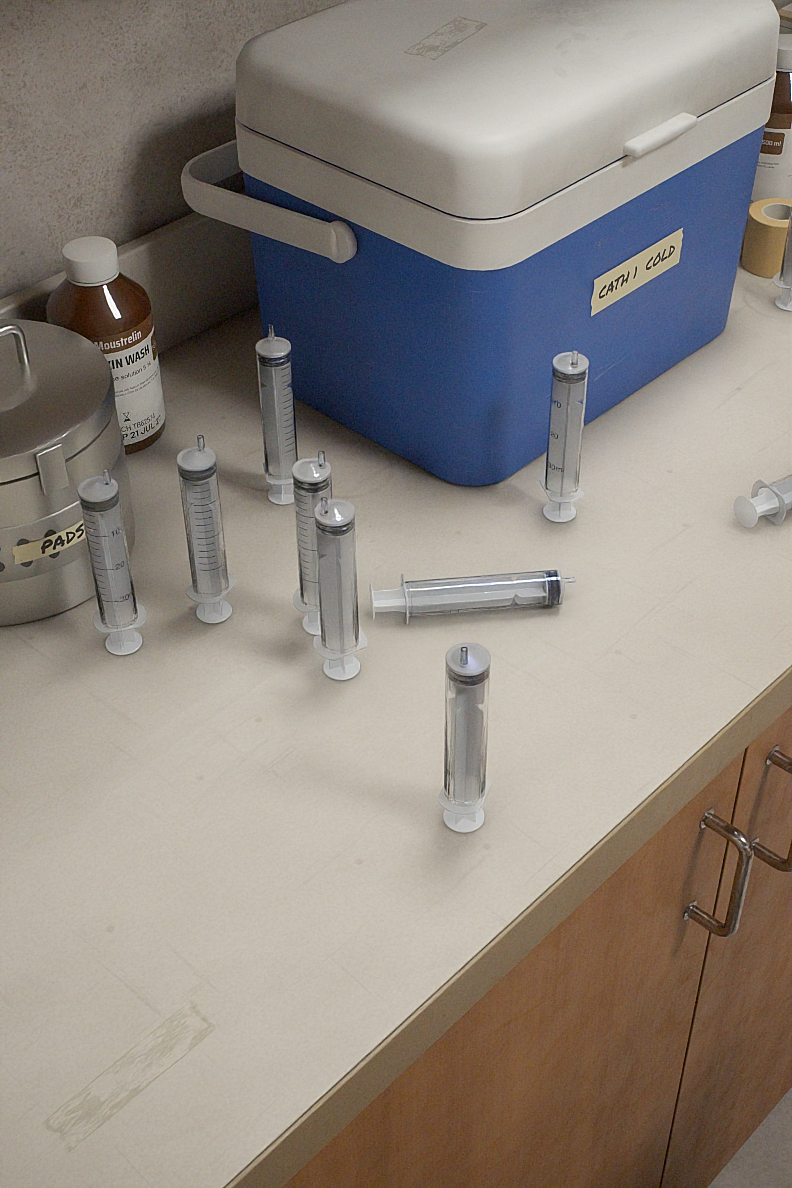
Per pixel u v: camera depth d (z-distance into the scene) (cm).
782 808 117.3
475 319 103.0
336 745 93.4
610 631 101.0
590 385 116.1
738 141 115.2
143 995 80.0
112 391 99.8
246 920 83.6
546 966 95.3
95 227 118.8
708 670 98.1
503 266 100.3
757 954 131.2
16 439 94.6
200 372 125.0
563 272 105.8
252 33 121.6
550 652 99.5
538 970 94.6
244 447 117.0
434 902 84.4
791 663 98.6
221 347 127.9
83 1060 77.2
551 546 107.7
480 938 82.6
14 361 100.7
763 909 126.2
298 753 92.9
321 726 94.6
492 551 107.4
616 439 117.5
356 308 110.2
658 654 99.3
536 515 110.4
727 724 94.7
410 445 114.0
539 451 115.1
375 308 108.6
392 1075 80.1
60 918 83.8
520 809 89.4
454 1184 100.8
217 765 92.2
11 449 93.9
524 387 109.1
